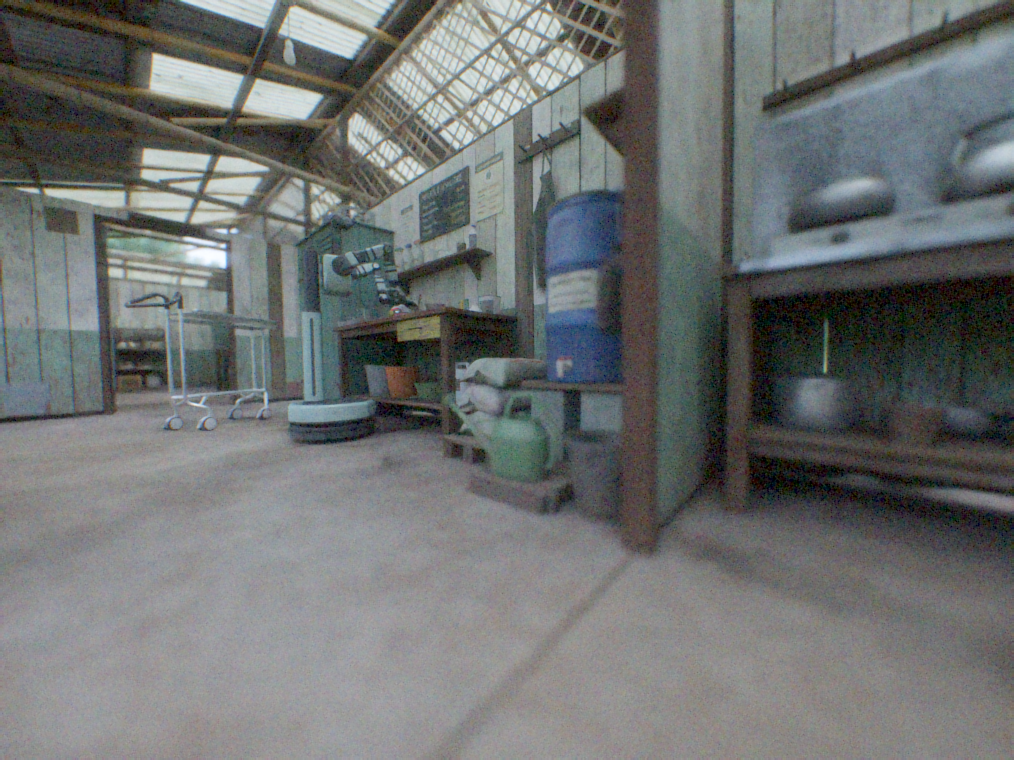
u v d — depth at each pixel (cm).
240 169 533.7
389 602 71.0
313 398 220.5
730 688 51.5
